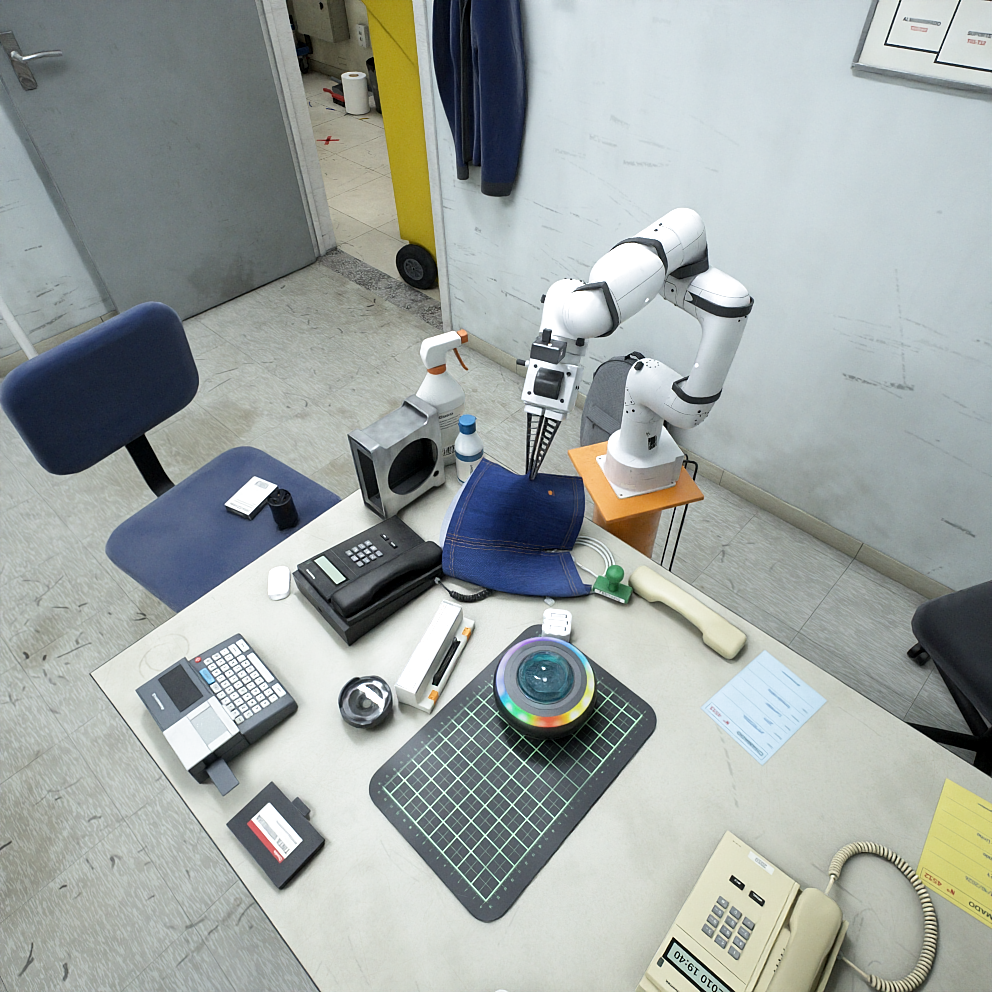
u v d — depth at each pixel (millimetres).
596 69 1822
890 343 1682
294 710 1018
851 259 1638
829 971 768
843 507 2033
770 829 898
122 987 1429
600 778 942
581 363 2467
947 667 1378
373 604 1084
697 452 2313
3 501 2347
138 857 1589
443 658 1056
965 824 899
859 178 1535
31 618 2029
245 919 1500
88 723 1807
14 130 2466
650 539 1567
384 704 995
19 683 1891
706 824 903
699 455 2315
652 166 1859
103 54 2386
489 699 1022
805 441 1998
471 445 1246
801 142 1576
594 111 1891
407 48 2492
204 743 938
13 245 2625
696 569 2086
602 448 1544
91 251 2659
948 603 1451
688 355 2118
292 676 1060
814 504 2099
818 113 1522
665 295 1179
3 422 2621
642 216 1964
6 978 1448
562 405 1064
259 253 3139
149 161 2642
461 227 2517
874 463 1886
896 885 855
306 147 3097
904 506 1896
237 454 1805
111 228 2666
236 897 1528
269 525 1642
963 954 809
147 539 1619
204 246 2948
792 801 921
